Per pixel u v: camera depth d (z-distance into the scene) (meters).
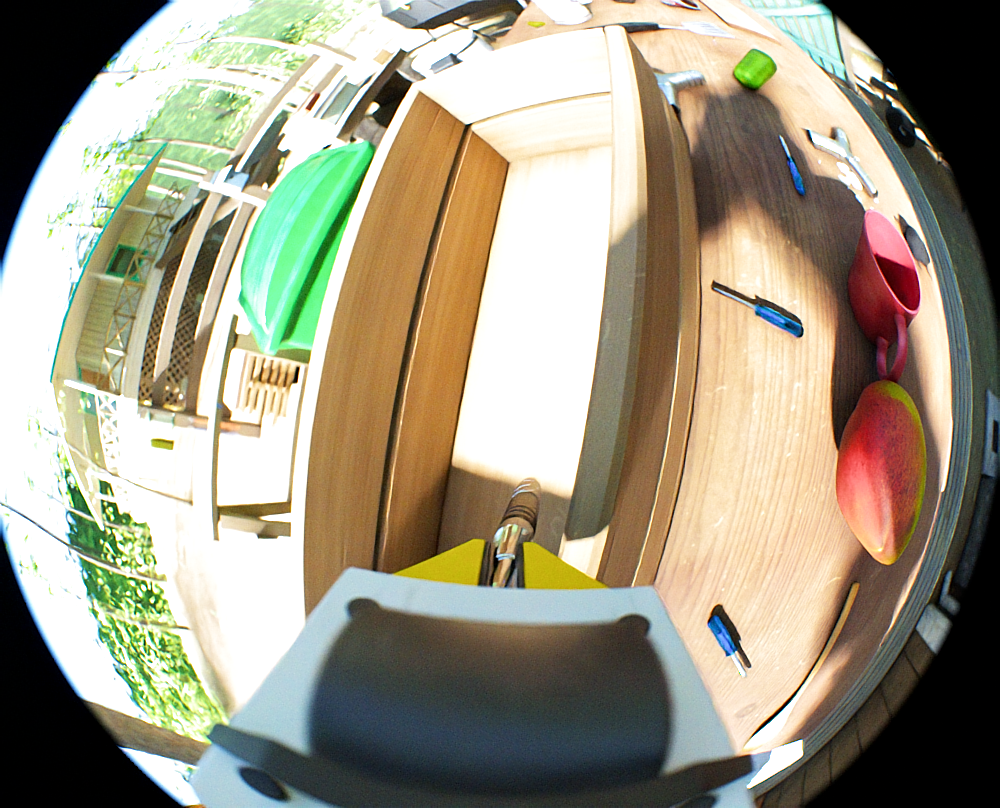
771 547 0.214
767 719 0.136
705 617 0.233
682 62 0.276
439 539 0.353
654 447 0.164
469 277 0.345
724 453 0.253
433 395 0.327
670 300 0.166
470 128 0.314
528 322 0.330
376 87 1.806
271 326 0.757
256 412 1.871
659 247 0.146
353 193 0.731
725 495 0.247
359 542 0.276
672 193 0.175
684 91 0.281
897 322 0.102
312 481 0.241
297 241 0.710
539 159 0.348
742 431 0.246
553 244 0.325
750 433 0.242
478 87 0.245
